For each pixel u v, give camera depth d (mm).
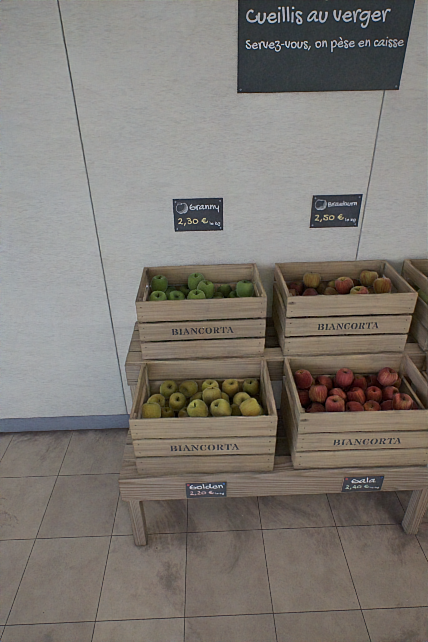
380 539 1782
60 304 1959
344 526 1835
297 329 1651
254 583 1638
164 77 1501
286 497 1965
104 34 1430
